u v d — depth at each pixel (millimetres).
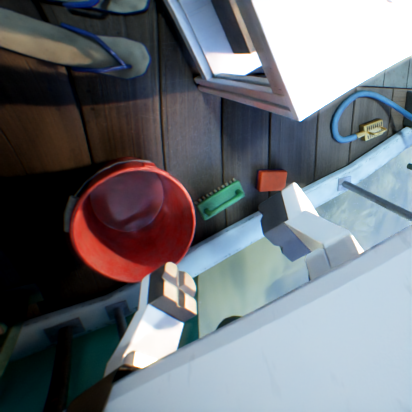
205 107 834
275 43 393
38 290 670
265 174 1018
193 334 855
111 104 652
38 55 541
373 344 59
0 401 678
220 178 949
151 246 739
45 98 573
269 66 429
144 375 71
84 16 569
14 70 542
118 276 606
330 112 1147
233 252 1015
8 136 562
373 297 65
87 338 762
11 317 590
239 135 942
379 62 527
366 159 1288
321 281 72
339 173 1225
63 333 675
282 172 1062
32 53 537
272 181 1046
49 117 585
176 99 766
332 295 68
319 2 409
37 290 669
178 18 583
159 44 686
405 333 58
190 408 61
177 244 726
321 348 62
